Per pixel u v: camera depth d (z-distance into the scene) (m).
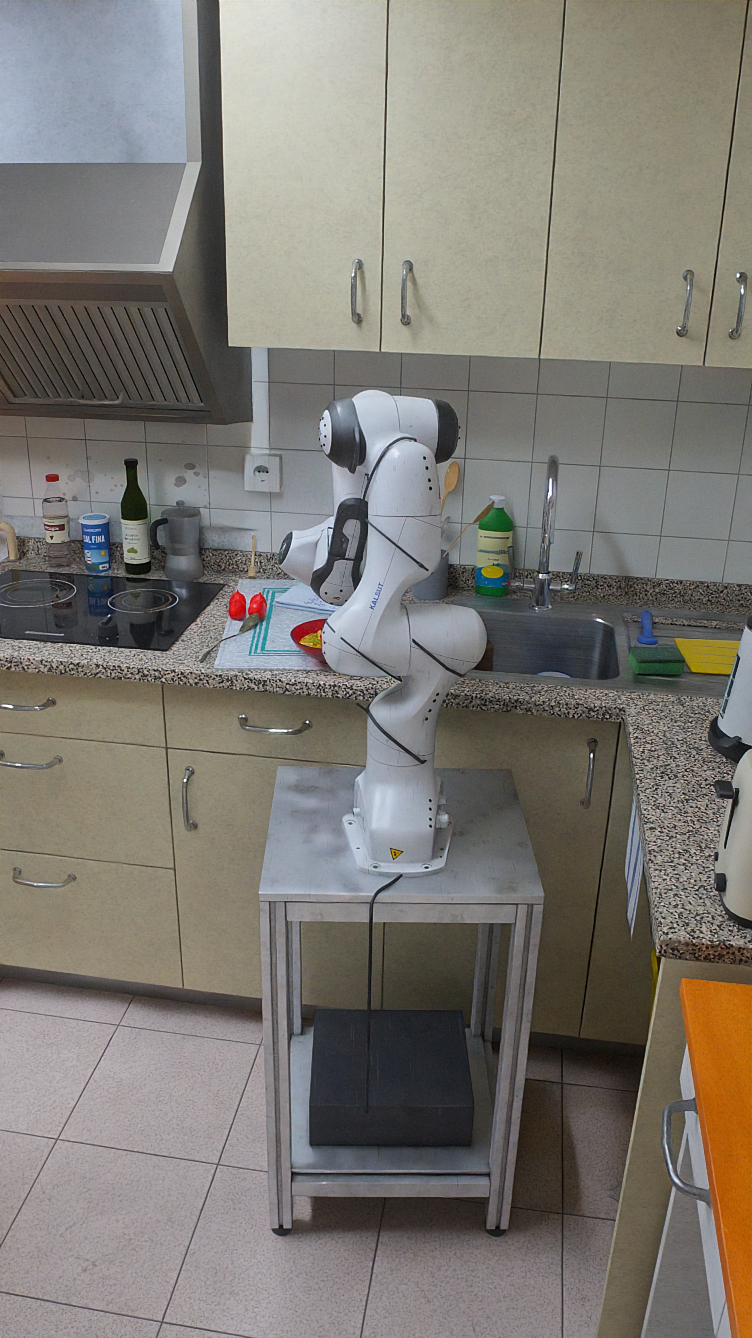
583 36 1.727
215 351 2.079
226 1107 2.152
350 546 1.842
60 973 2.468
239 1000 2.413
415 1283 1.793
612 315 1.894
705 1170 1.103
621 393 2.246
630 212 1.823
